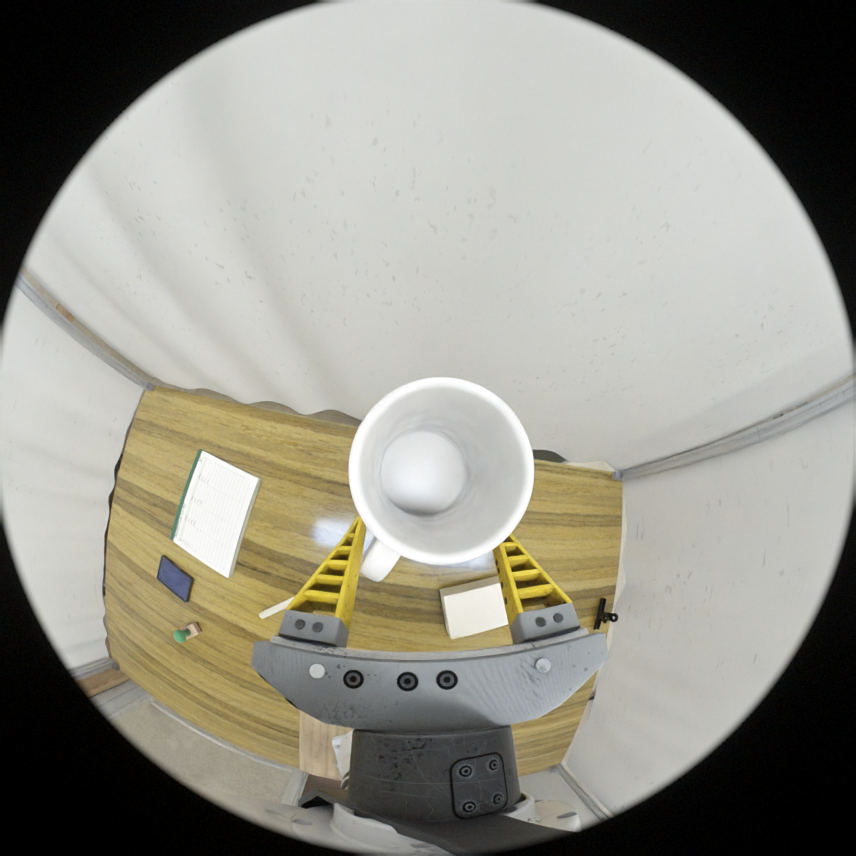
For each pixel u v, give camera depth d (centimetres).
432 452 23.2
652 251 10.4
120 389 38.1
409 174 10.5
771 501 16.6
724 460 26.9
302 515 43.7
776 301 7.5
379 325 23.5
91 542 27.3
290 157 8.8
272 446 47.0
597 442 41.6
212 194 10.5
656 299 13.4
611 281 13.5
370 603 40.0
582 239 11.3
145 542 35.3
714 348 15.4
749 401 18.9
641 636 32.3
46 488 16.3
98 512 30.9
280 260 16.3
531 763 26.7
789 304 6.6
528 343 21.5
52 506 17.0
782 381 13.1
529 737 30.4
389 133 8.2
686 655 20.4
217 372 36.5
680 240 8.8
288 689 5.4
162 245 12.3
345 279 18.3
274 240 14.4
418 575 42.7
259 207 11.7
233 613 35.0
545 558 45.7
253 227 13.5
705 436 29.3
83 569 22.4
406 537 11.8
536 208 10.6
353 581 11.4
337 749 25.2
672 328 15.6
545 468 51.8
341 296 20.0
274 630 35.5
